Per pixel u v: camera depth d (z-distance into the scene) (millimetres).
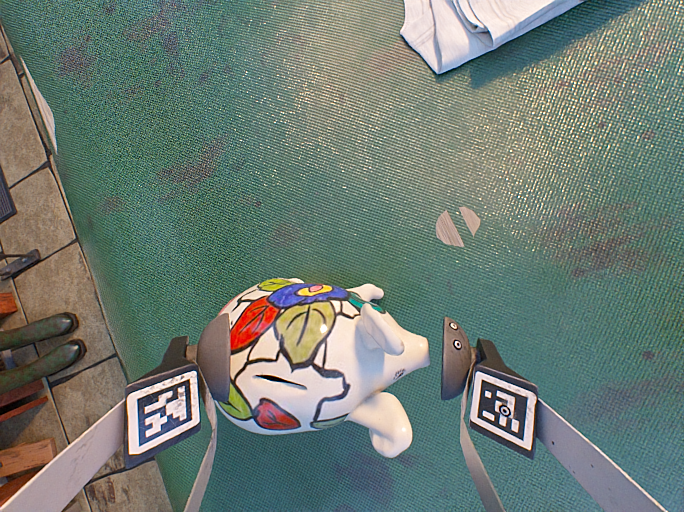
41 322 1110
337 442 222
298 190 230
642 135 185
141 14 261
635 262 185
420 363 135
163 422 74
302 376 117
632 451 185
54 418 1194
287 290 154
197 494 50
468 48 199
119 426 68
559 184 194
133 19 262
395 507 213
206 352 98
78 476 56
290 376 118
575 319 192
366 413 124
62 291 1192
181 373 80
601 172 190
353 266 221
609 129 189
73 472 54
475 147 205
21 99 1244
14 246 1245
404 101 215
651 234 184
